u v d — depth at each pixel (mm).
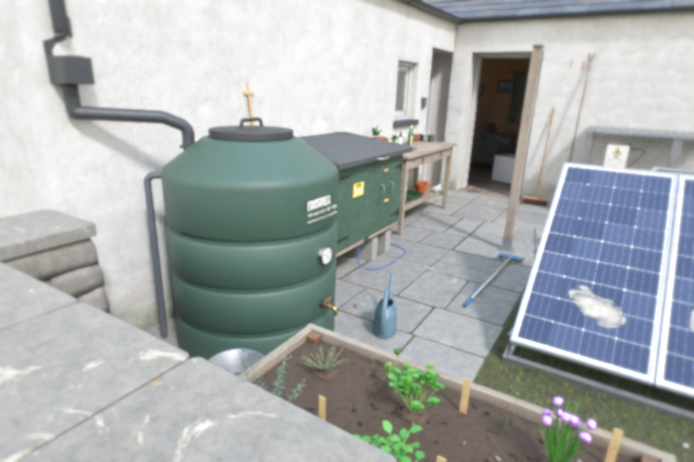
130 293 2581
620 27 5249
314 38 3575
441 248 4286
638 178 2888
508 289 3436
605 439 1314
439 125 6848
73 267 1916
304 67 3539
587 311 2420
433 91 6762
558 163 5981
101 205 2329
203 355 2295
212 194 1978
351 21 3981
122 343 1067
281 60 3291
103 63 2195
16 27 1885
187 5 2531
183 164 2106
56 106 2050
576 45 5531
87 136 2197
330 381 1581
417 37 5220
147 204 2324
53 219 1991
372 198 3563
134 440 780
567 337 2362
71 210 2200
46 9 1942
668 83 5147
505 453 1289
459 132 6589
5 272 1434
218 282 2117
